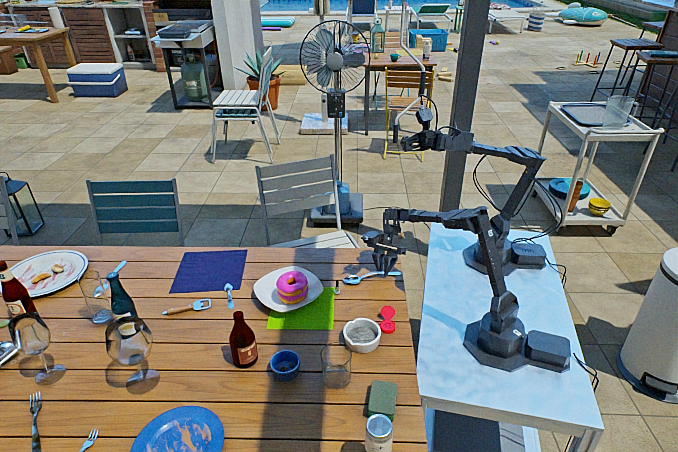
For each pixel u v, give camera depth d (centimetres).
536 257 173.9
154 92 622.9
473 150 152.3
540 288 165.9
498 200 360.9
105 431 113.3
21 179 402.5
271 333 139.8
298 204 232.9
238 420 115.0
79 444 110.7
